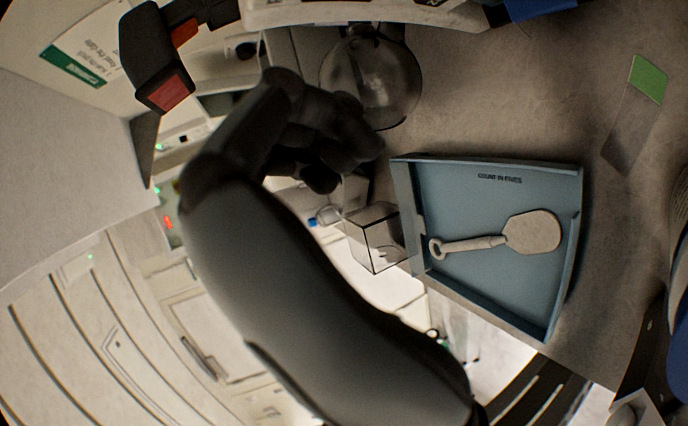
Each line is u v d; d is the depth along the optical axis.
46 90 0.121
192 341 1.439
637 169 0.074
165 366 1.016
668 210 0.055
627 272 0.091
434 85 0.214
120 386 0.557
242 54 0.394
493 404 0.416
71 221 0.205
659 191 0.060
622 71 0.059
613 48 0.057
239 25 0.330
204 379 1.392
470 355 1.827
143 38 0.105
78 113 0.232
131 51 0.103
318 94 0.082
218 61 0.439
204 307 1.455
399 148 0.313
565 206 0.121
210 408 1.204
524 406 0.354
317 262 0.051
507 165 0.144
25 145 0.095
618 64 0.060
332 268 0.055
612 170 0.092
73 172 0.223
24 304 0.213
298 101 0.079
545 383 0.378
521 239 0.163
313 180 0.120
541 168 0.120
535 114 0.135
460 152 0.221
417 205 0.313
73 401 0.246
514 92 0.143
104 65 0.205
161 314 1.283
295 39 0.288
